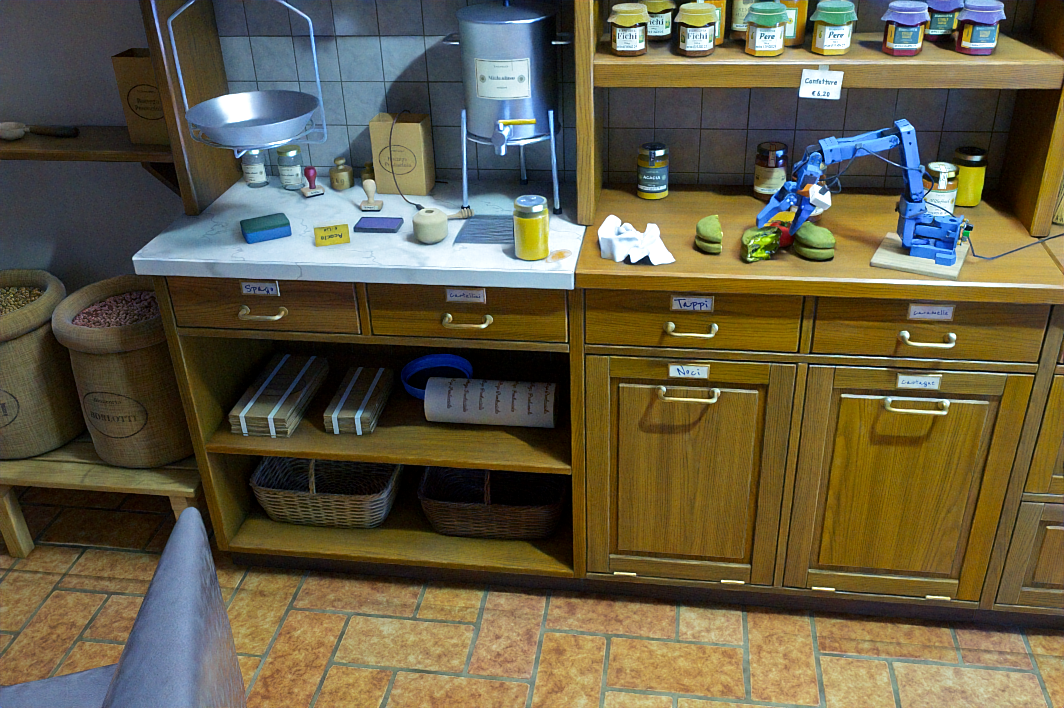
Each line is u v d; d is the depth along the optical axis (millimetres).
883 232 2024
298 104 2070
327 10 2232
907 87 1882
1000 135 2148
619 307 1977
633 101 2230
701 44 1935
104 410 2382
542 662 2243
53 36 2375
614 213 2164
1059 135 1872
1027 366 1908
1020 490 2045
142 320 2437
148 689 1293
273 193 2348
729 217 2122
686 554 2270
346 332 2102
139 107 2271
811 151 1817
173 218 2570
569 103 2254
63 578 2544
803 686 2158
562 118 2273
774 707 2112
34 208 2618
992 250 1931
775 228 1920
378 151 2266
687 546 2251
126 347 2295
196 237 2131
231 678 1599
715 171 2281
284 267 2005
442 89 2282
